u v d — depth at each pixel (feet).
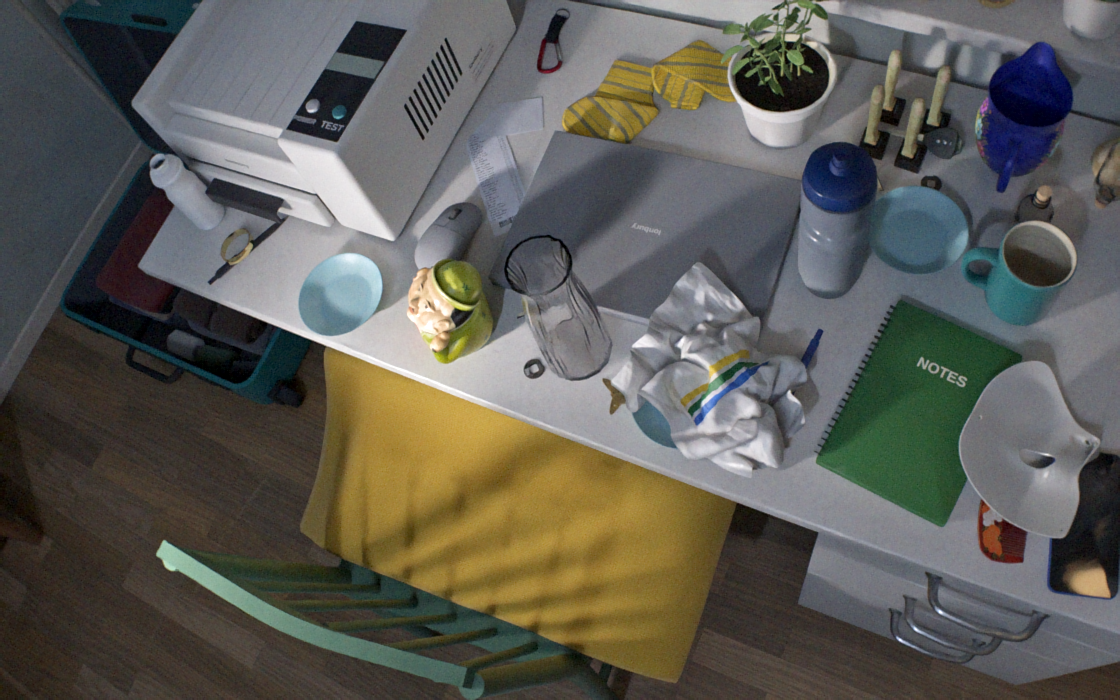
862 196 2.639
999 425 2.896
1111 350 2.939
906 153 3.354
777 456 2.966
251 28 3.777
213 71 3.721
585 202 3.580
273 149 3.540
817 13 3.120
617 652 3.720
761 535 5.349
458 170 3.884
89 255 6.867
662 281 3.363
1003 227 3.216
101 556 6.318
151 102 3.637
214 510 6.256
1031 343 3.020
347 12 3.668
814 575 4.074
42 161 6.869
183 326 6.863
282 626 2.753
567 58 4.005
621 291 3.385
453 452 4.177
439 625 4.054
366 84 3.314
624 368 3.169
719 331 3.199
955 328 3.069
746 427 2.978
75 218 7.364
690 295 3.246
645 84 3.829
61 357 7.175
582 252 3.490
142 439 6.645
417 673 2.601
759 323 3.144
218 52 3.766
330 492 4.398
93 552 6.348
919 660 4.847
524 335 3.489
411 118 3.567
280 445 6.345
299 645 5.713
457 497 4.146
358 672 5.556
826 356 3.181
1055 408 2.871
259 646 5.770
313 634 2.720
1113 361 2.922
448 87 3.741
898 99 3.485
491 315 3.491
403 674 5.490
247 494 6.248
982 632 3.001
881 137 3.431
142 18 5.480
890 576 3.452
